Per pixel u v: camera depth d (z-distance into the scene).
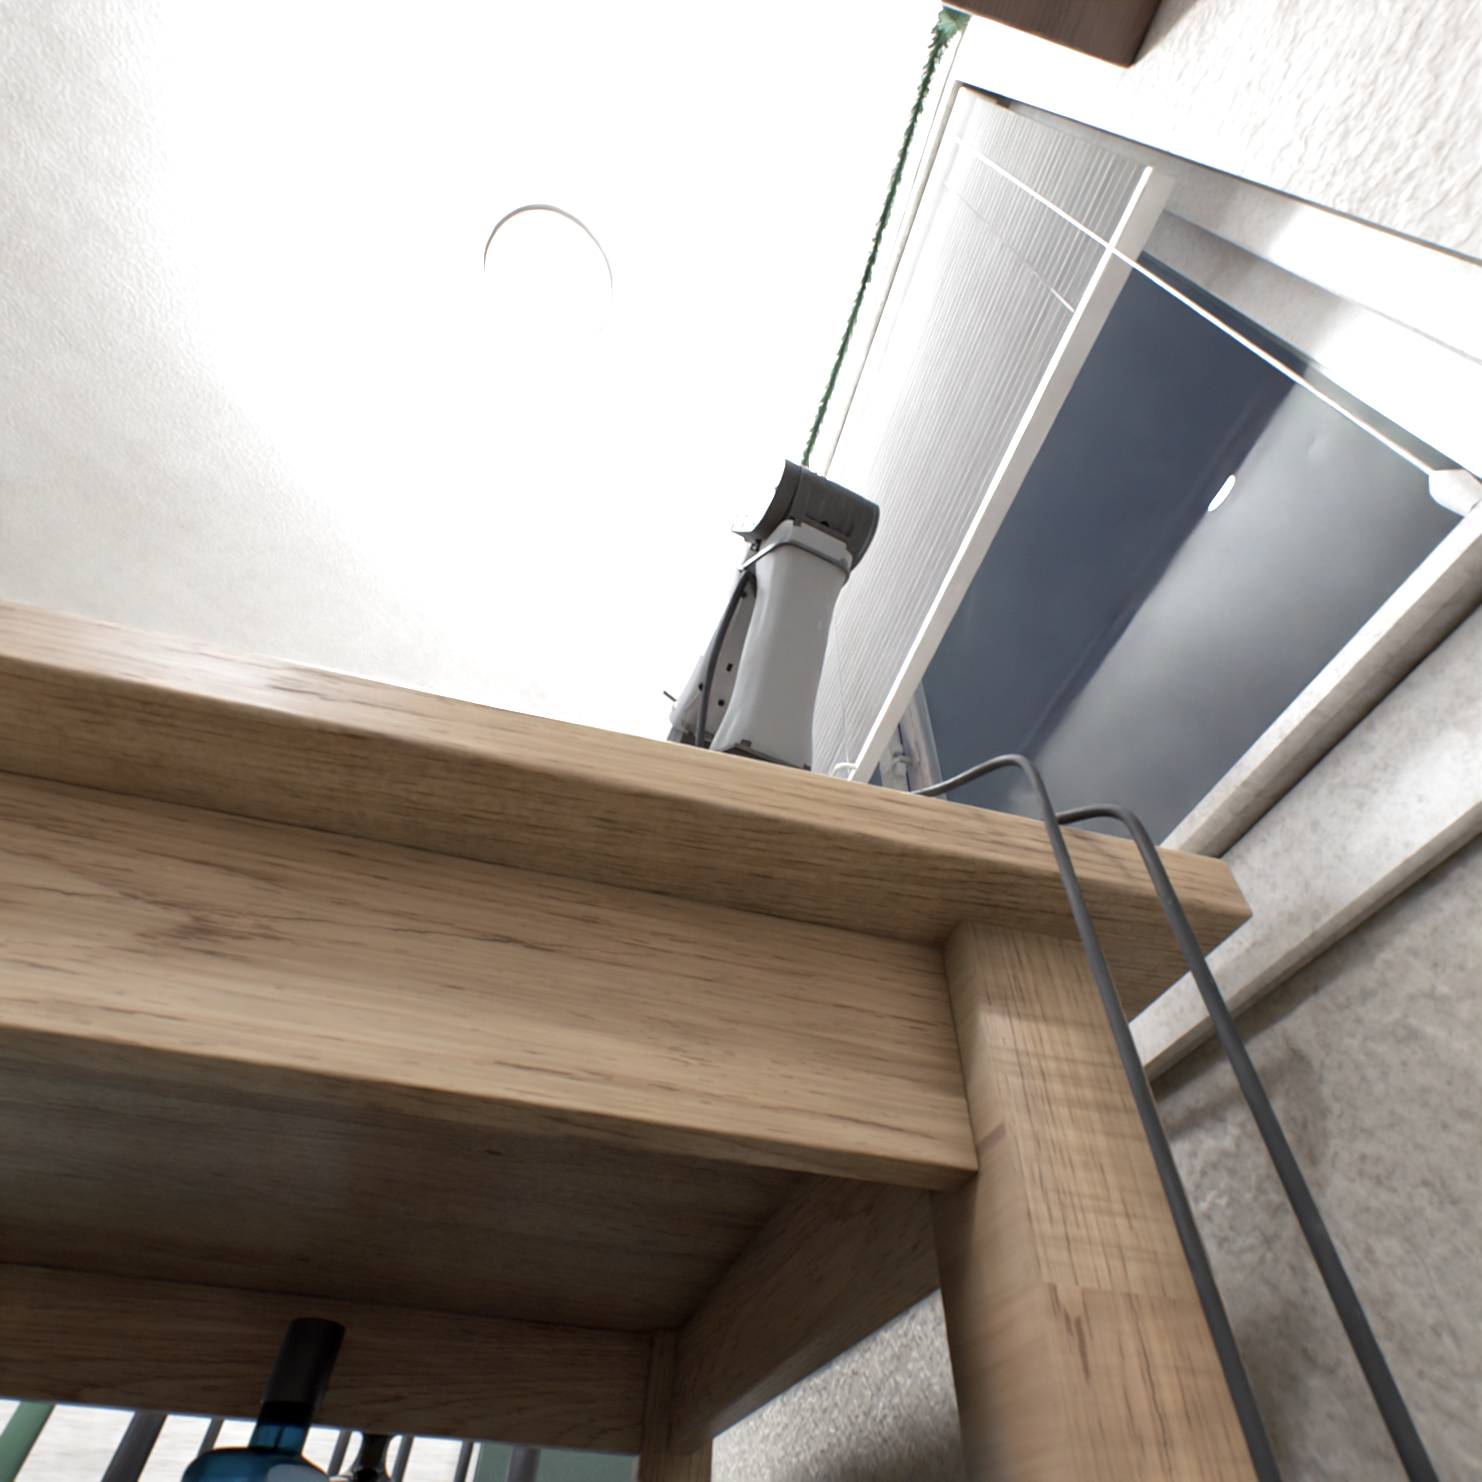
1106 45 0.650
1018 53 0.976
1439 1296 0.255
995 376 0.926
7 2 1.653
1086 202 0.775
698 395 2.121
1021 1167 0.247
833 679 1.373
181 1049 0.230
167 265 1.965
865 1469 0.599
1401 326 0.471
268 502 2.373
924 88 1.347
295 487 2.338
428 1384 0.696
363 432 2.222
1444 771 0.277
